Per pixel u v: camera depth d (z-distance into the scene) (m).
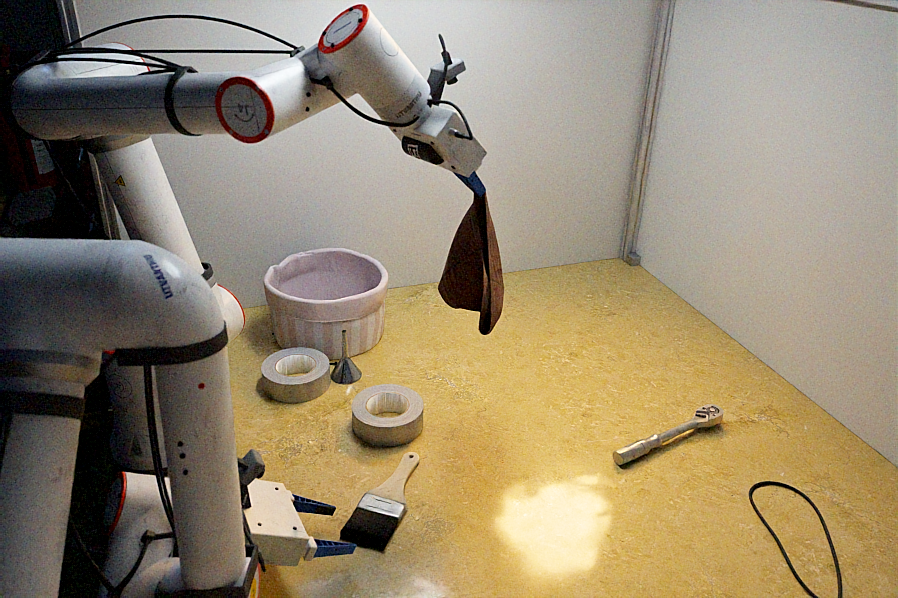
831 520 1.237
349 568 1.122
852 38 1.325
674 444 1.394
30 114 1.029
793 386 1.570
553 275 1.990
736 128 1.629
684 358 1.653
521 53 1.731
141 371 1.175
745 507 1.257
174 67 0.961
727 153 1.666
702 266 1.802
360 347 1.619
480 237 1.156
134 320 0.752
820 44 1.391
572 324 1.769
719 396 1.532
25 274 0.743
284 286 1.728
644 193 1.989
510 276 1.978
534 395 1.517
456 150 1.029
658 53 1.814
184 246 1.275
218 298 1.326
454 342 1.685
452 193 1.837
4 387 0.728
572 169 1.918
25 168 2.672
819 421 1.468
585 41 1.770
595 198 1.982
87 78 1.010
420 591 1.089
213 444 0.836
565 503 1.253
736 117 1.625
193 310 0.776
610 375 1.587
